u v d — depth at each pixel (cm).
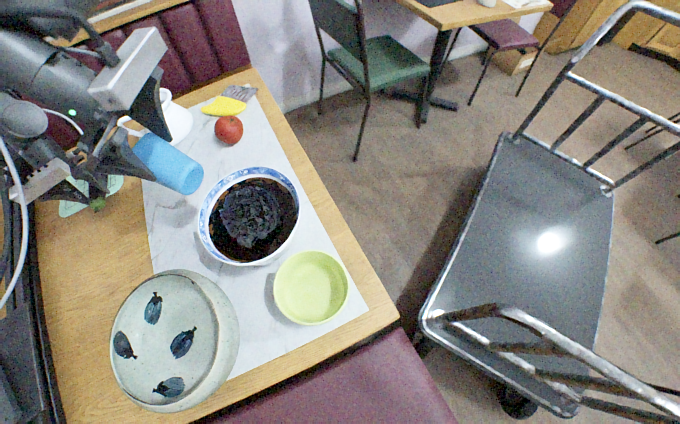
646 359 90.1
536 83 181.6
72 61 19.7
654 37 193.7
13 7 11.9
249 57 112.4
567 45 187.9
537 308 78.8
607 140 153.6
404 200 132.6
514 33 134.1
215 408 32.2
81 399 31.6
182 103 62.5
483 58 186.5
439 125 156.9
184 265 42.3
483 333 76.3
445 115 161.3
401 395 56.3
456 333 76.8
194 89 116.3
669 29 183.6
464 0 91.7
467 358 74.1
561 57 203.1
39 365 31.4
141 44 18.9
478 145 149.6
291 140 54.8
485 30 134.6
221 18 92.0
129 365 31.1
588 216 94.5
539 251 88.4
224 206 38.2
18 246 39.7
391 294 111.3
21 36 16.2
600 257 86.0
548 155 109.9
